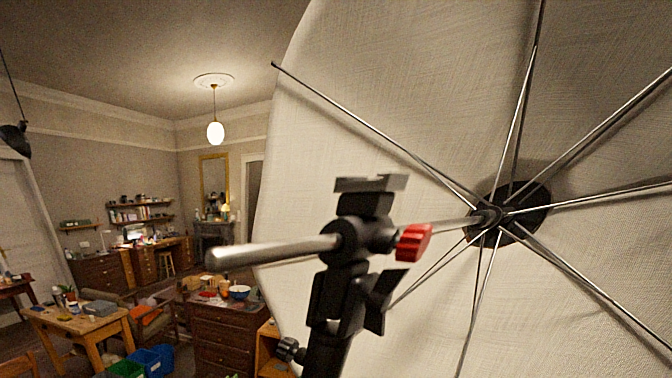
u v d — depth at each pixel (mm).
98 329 2130
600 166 282
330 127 401
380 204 114
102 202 4746
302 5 2216
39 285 4351
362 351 505
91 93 3813
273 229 518
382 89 348
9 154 3484
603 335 297
